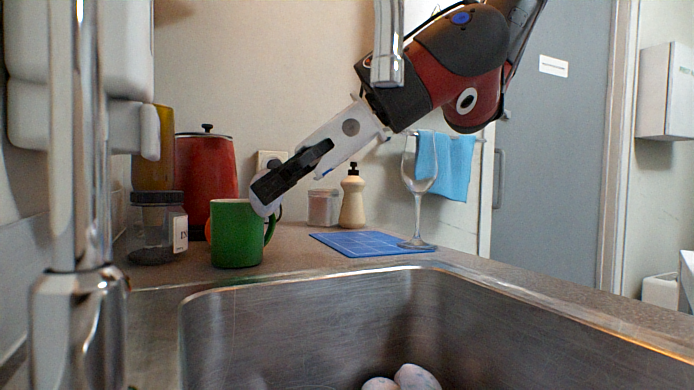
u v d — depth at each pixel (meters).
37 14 0.257
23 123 0.263
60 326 0.166
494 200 1.511
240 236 0.490
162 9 0.855
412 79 0.392
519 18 0.542
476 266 0.542
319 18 1.036
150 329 0.294
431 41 0.393
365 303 0.491
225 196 0.722
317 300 0.459
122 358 0.190
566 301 0.382
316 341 0.457
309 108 1.038
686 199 2.166
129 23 0.283
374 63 0.255
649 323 0.337
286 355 0.439
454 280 0.490
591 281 1.877
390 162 1.176
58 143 0.170
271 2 0.971
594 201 1.848
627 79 1.773
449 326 0.493
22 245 0.277
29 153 0.310
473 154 1.344
